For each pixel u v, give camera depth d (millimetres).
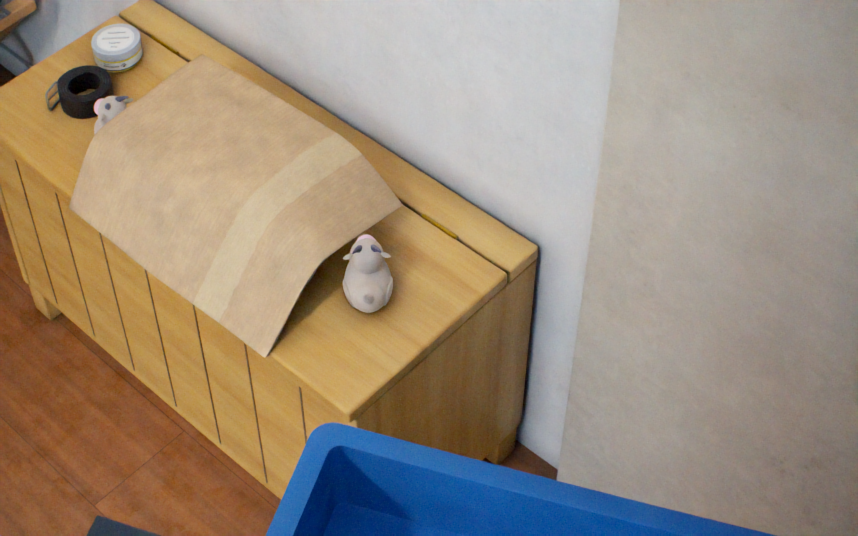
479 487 800
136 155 1756
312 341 1672
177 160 1753
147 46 2043
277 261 1662
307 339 1674
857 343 1408
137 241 1759
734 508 1736
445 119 1783
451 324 1698
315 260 1653
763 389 1560
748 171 1380
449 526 842
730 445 1665
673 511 784
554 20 1531
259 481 1989
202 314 1775
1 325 2266
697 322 1575
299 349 1663
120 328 2033
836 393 1475
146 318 1930
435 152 1842
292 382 1697
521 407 2038
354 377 1637
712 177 1422
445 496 818
